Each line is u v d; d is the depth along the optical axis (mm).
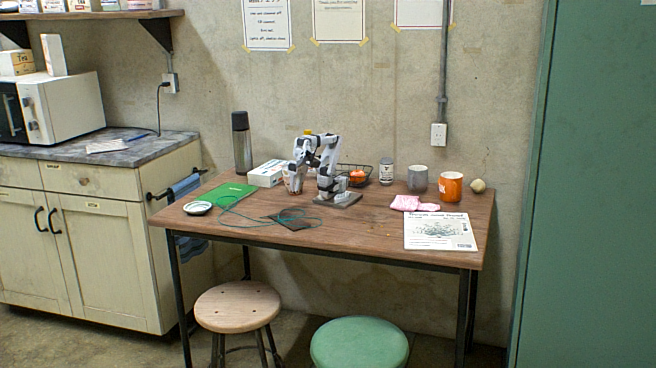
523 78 1892
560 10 1343
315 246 1664
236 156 2238
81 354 2318
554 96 1416
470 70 1942
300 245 1682
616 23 1313
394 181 2145
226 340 2383
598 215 1482
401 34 1979
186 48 2296
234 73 2261
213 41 2242
